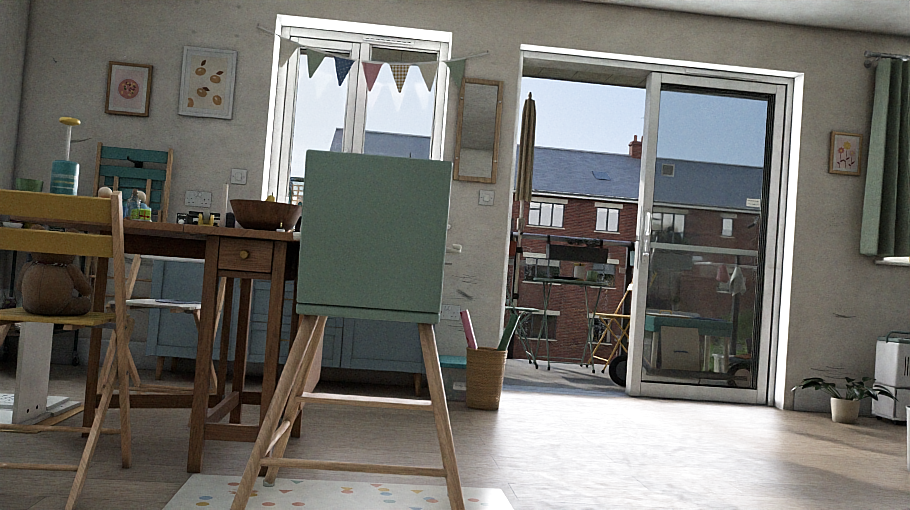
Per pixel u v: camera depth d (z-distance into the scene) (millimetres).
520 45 4746
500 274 4700
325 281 1854
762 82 5020
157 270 4091
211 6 4583
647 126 4958
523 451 3045
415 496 2295
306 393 2250
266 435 1777
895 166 4740
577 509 2299
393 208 1843
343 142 4861
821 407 4846
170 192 4536
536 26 4758
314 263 1848
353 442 2975
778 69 4892
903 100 4790
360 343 4185
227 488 2231
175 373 4417
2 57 4224
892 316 4920
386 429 3274
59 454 2476
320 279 1853
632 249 6879
